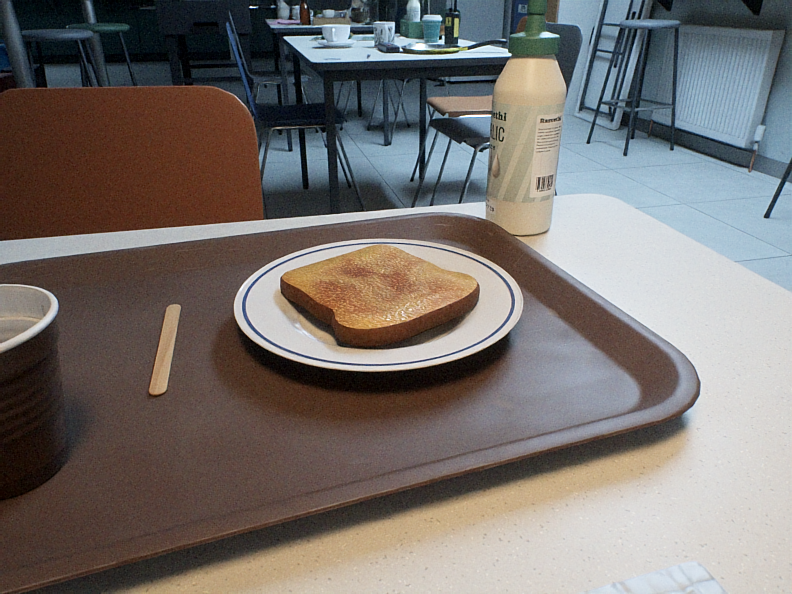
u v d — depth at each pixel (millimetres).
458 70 2062
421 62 1977
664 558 243
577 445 303
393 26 2333
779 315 421
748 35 3317
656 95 4112
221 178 934
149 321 412
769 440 306
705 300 442
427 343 354
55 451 278
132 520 258
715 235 2588
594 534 254
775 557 244
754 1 3333
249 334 357
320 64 1906
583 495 273
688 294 451
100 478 280
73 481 278
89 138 903
